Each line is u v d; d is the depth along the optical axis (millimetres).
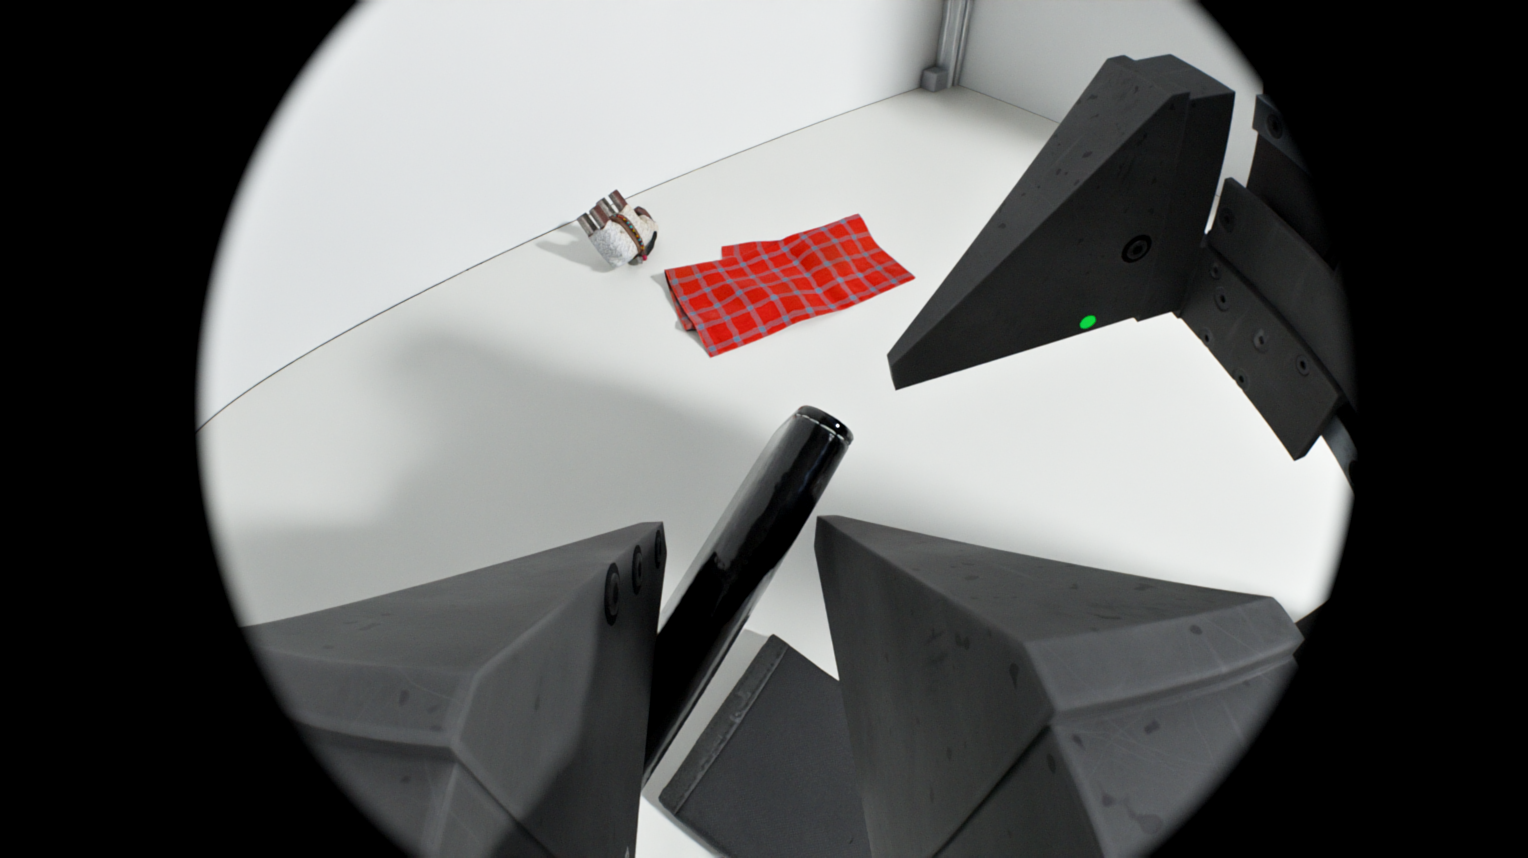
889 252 467
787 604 274
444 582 55
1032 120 650
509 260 485
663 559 117
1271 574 264
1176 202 110
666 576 286
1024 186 119
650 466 332
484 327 425
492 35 371
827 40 577
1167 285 130
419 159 393
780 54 552
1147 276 126
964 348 140
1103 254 120
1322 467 305
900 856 57
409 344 417
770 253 464
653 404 365
